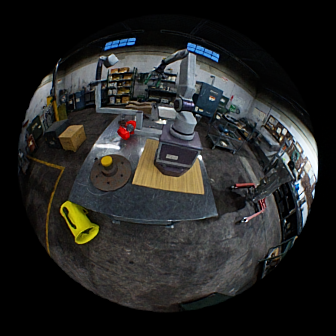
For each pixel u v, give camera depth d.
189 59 0.247
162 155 0.485
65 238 0.463
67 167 1.217
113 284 0.289
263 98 2.504
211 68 2.575
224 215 1.306
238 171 2.144
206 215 0.453
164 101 3.767
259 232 1.016
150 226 1.062
